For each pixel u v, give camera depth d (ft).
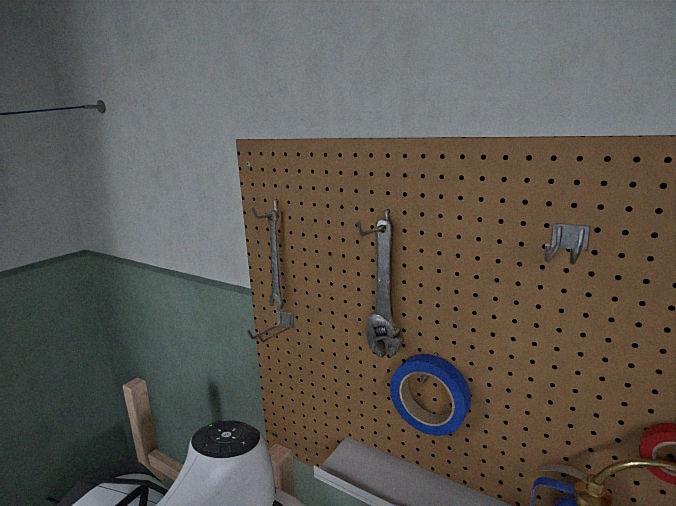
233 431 1.506
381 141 1.928
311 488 2.965
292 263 2.411
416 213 1.927
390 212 1.996
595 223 1.559
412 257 1.995
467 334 1.947
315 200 2.211
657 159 1.415
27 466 3.627
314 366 2.530
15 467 3.551
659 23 1.383
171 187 2.934
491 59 1.671
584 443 1.789
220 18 2.331
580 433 1.787
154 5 2.573
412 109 1.891
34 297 3.509
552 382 1.795
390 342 2.088
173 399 3.660
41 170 3.435
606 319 1.622
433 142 1.802
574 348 1.712
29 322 3.502
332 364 2.448
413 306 2.061
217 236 2.809
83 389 3.943
